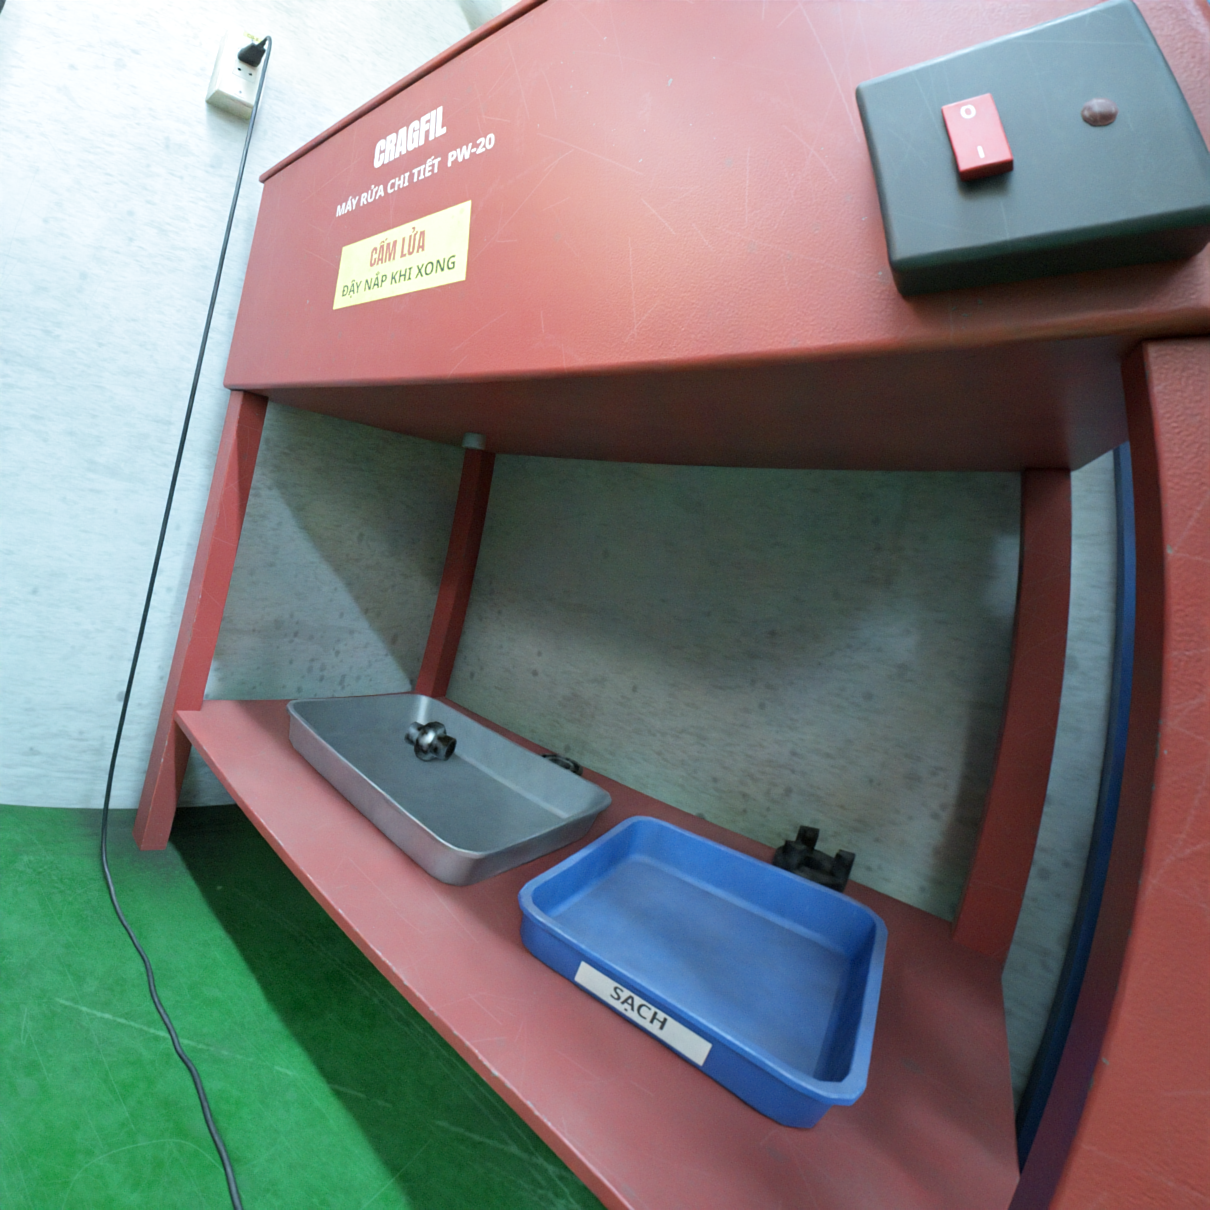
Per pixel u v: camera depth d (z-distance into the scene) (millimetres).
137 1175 158
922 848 195
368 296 475
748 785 369
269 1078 247
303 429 806
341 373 482
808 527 424
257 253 714
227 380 692
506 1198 134
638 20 271
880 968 113
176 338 747
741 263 200
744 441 346
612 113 284
